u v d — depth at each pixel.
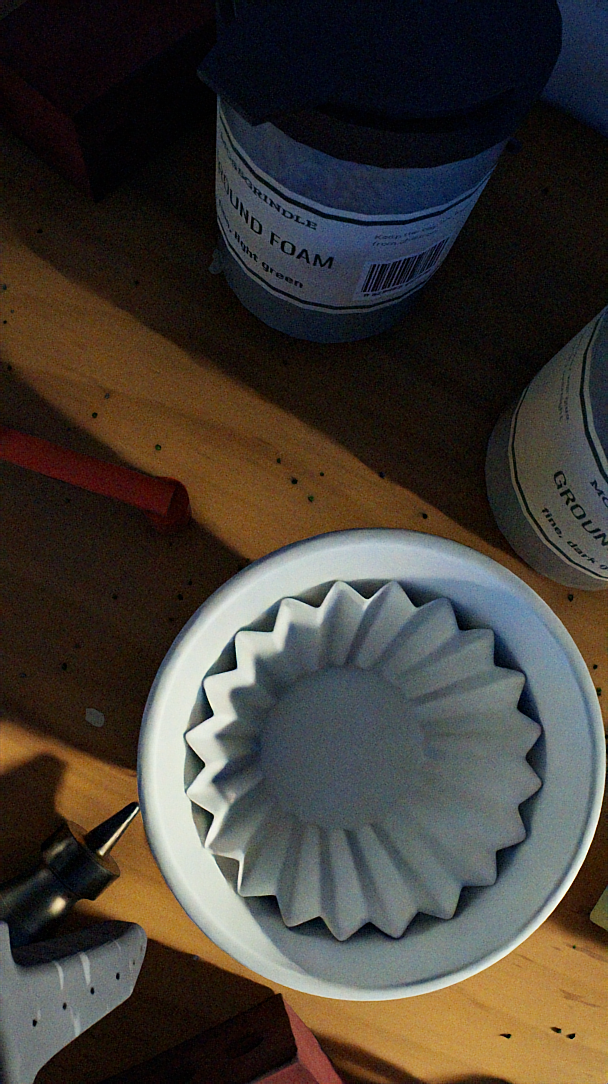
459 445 0.299
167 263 0.299
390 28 0.171
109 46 0.253
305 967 0.204
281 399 0.296
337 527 0.292
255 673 0.244
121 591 0.284
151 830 0.202
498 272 0.308
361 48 0.169
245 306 0.299
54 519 0.285
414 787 0.273
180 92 0.284
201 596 0.286
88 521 0.286
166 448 0.291
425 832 0.255
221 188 0.245
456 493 0.296
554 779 0.224
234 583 0.210
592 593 0.296
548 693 0.225
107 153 0.278
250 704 0.261
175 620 0.284
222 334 0.297
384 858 0.249
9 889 0.253
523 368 0.304
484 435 0.300
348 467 0.295
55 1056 0.263
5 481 0.286
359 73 0.169
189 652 0.209
